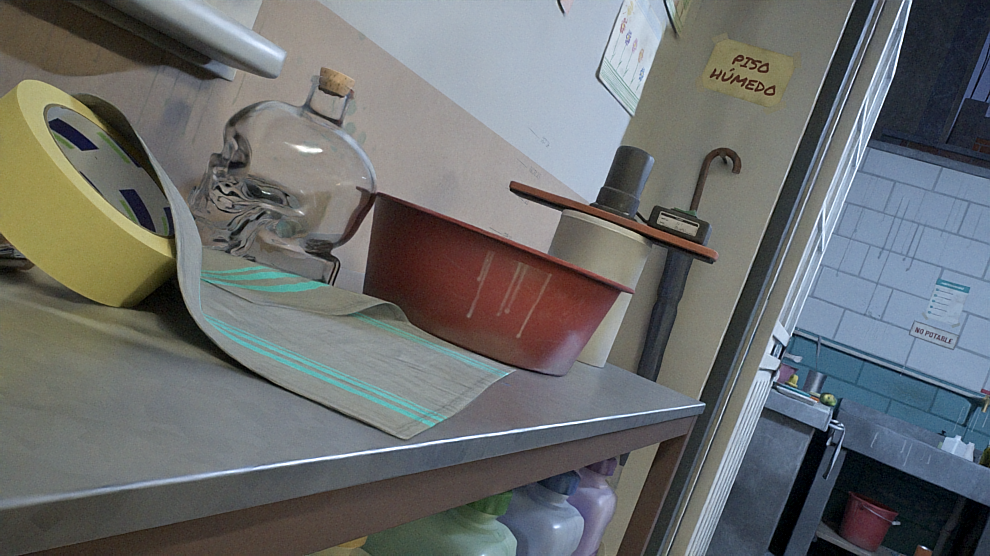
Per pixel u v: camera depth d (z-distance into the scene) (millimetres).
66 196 326
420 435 349
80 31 629
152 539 219
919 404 4482
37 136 326
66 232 331
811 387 4333
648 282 1939
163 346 334
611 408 672
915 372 4508
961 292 4464
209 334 348
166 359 317
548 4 1287
